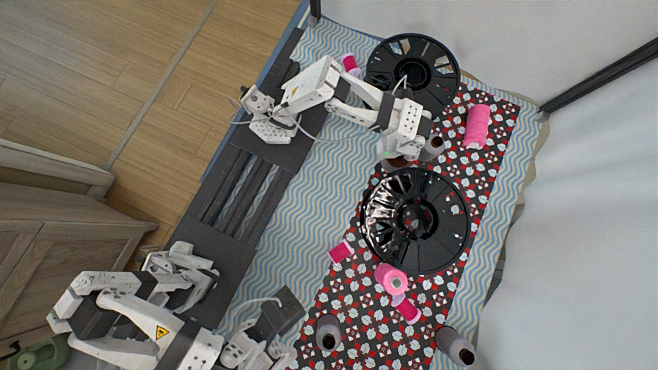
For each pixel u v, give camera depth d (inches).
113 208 49.30
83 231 33.20
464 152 22.53
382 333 19.55
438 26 21.03
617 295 12.42
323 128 23.00
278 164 20.83
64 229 30.68
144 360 9.67
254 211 21.47
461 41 21.51
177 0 59.14
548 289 16.14
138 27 57.64
